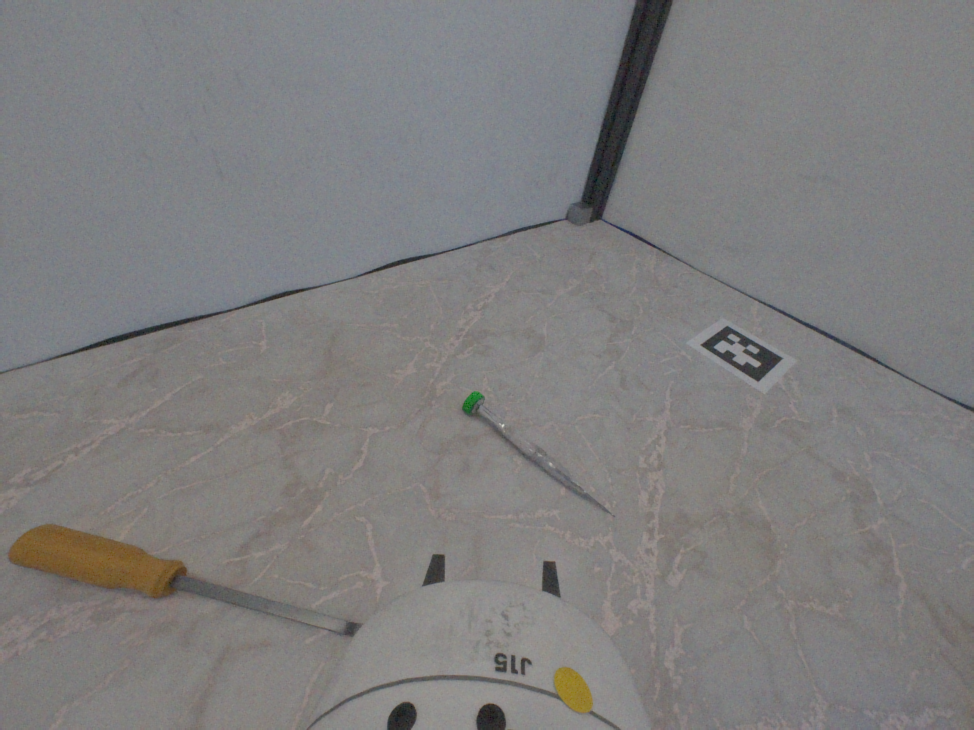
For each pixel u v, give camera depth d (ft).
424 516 0.774
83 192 0.835
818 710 0.618
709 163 1.507
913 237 1.161
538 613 0.268
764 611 0.714
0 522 0.691
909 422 1.124
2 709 0.529
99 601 0.623
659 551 0.773
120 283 0.977
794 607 0.725
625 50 1.487
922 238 1.148
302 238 1.176
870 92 1.105
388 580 0.685
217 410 0.906
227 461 0.817
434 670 0.222
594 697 0.222
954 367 1.187
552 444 0.935
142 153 0.844
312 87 0.954
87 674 0.561
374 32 0.987
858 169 1.187
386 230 1.369
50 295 0.905
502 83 1.281
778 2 1.188
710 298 1.525
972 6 0.931
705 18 1.349
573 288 1.472
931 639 0.711
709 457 0.956
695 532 0.811
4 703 0.533
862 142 1.156
